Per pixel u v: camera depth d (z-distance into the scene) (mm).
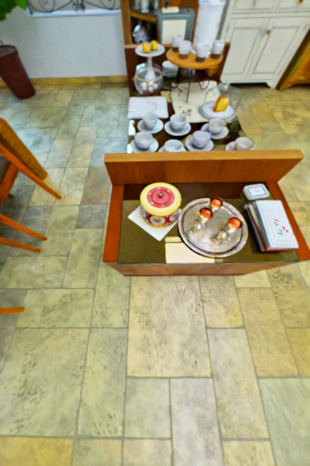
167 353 836
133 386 780
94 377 799
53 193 1234
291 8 1442
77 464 670
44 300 967
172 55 863
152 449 685
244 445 683
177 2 1206
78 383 790
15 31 1780
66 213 1247
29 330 897
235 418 721
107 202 1287
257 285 976
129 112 953
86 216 1230
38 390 781
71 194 1331
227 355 826
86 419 732
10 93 2139
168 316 913
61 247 1119
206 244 573
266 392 758
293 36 1607
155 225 589
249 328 876
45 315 930
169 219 563
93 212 1245
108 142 1623
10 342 875
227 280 993
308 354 818
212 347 843
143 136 795
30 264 1070
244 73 1879
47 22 1723
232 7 1441
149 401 754
